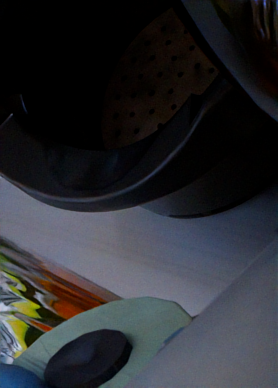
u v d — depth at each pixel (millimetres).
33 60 198
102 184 176
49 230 220
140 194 172
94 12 205
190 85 201
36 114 192
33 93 196
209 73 199
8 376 60
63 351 61
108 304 64
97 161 180
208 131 161
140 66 209
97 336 61
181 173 168
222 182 188
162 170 166
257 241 191
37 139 186
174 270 200
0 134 187
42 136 186
